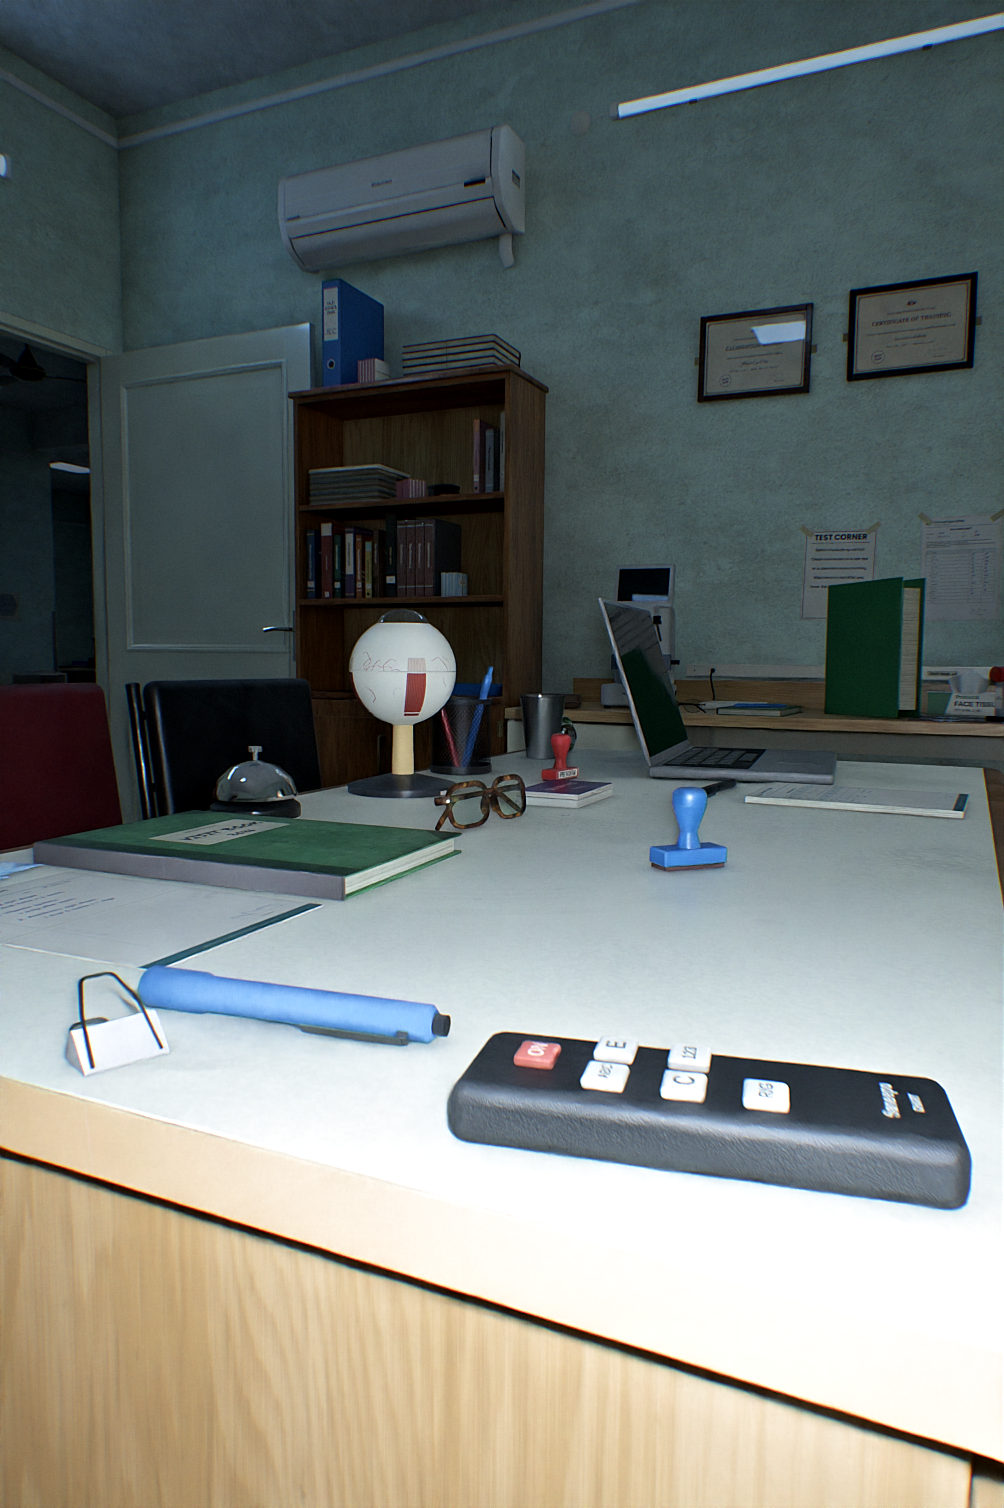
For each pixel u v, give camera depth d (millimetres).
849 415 2915
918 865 735
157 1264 360
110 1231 369
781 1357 238
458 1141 308
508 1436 302
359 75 3491
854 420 2910
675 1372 277
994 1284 240
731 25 2966
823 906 609
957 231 2758
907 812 976
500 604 3276
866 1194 274
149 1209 360
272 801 919
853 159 2854
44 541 8992
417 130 3429
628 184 3135
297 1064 365
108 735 1493
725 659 3127
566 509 3310
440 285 3439
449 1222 275
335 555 3407
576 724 2751
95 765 1463
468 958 496
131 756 4053
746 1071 314
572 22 3168
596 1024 408
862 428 2902
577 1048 332
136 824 787
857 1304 232
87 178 3870
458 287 3411
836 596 2628
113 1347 374
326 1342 330
